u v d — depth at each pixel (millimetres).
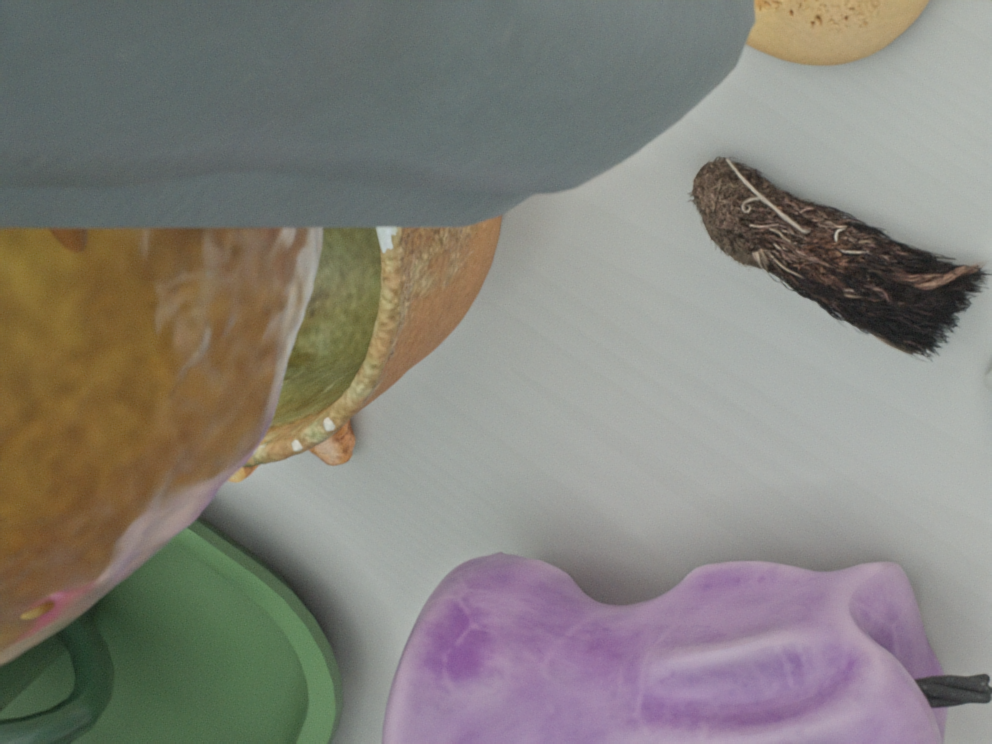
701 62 58
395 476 517
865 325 413
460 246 406
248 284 67
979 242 403
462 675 433
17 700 646
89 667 551
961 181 399
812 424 444
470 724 429
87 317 61
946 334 416
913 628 434
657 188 436
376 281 465
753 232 410
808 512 456
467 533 513
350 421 516
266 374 70
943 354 419
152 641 596
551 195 451
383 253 384
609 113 56
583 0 50
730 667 417
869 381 431
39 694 638
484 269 423
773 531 463
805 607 422
